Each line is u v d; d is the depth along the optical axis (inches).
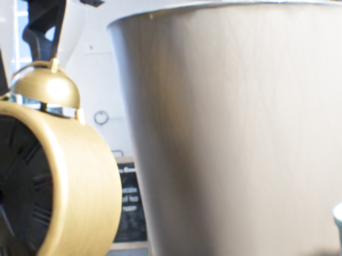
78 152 14.70
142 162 18.14
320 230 16.86
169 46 16.33
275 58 16.11
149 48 16.67
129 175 177.46
